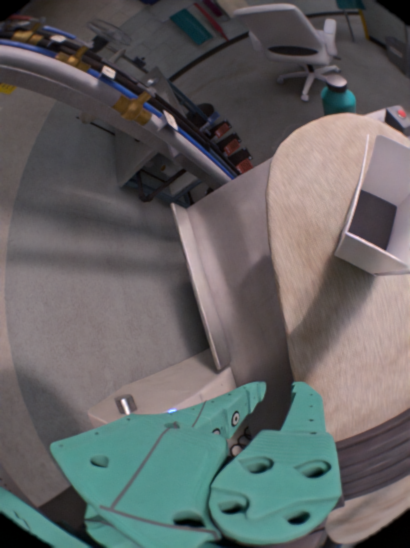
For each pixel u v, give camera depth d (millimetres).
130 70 1559
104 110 316
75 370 448
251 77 1287
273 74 1161
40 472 170
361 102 768
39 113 537
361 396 136
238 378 446
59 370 408
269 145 1210
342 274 168
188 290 1060
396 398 108
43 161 553
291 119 1108
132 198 958
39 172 532
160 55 1460
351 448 107
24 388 296
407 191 96
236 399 72
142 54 1371
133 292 758
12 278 383
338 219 172
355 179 159
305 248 192
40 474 164
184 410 64
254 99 1275
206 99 1568
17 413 239
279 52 678
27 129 481
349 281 163
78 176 699
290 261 200
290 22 343
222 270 493
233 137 1368
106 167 865
